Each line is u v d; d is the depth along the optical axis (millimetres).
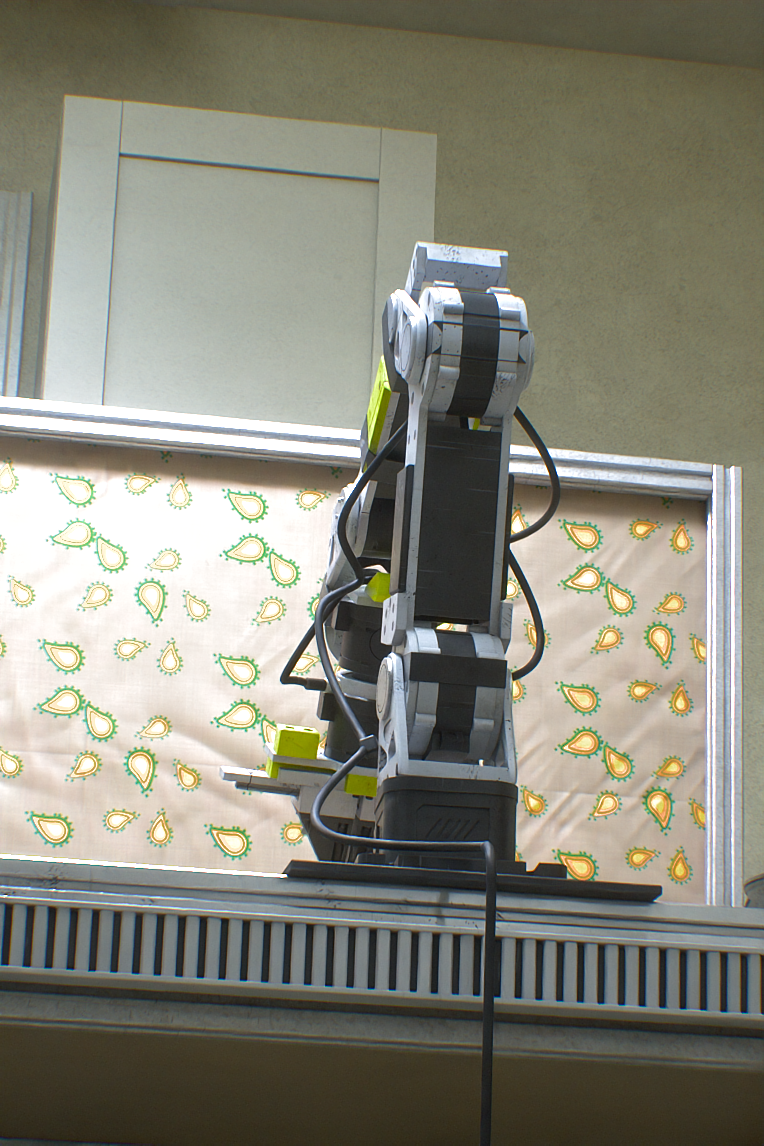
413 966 1752
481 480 1973
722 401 3974
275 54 4016
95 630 2825
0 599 2818
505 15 4008
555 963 1765
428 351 1953
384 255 3595
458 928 1759
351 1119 2438
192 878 1784
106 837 2769
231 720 2823
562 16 4005
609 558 2939
